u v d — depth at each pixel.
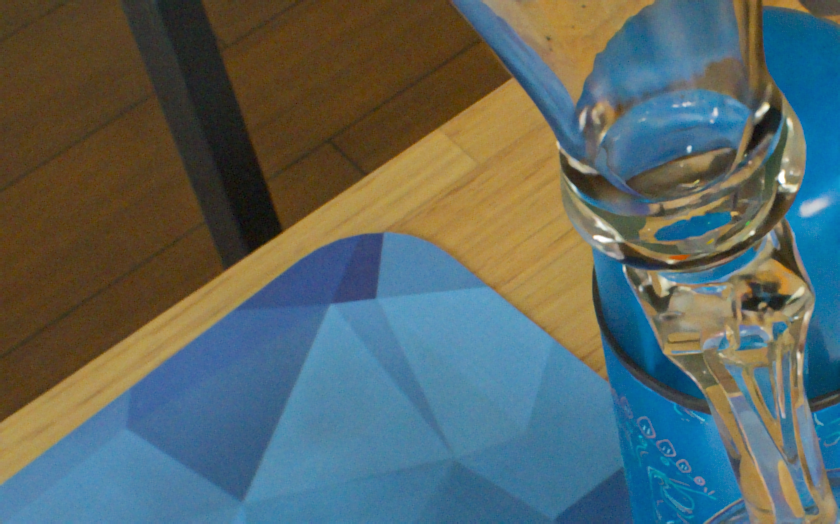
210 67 1.294
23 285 1.870
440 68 1.976
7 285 1.871
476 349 0.650
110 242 1.890
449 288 0.664
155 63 1.283
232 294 0.671
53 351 1.828
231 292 0.671
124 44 2.022
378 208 0.686
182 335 0.664
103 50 2.020
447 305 0.660
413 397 0.642
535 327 0.653
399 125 1.941
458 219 0.681
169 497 0.629
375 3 2.028
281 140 1.941
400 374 0.647
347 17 2.020
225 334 0.660
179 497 0.628
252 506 0.625
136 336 0.665
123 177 1.931
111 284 1.864
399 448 0.632
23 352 1.830
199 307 0.669
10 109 1.987
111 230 1.897
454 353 0.650
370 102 1.959
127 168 1.936
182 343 0.662
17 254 1.890
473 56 1.981
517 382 0.642
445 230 0.679
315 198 1.900
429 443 0.632
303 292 0.667
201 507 0.626
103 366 0.659
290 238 0.682
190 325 0.665
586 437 0.629
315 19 2.022
